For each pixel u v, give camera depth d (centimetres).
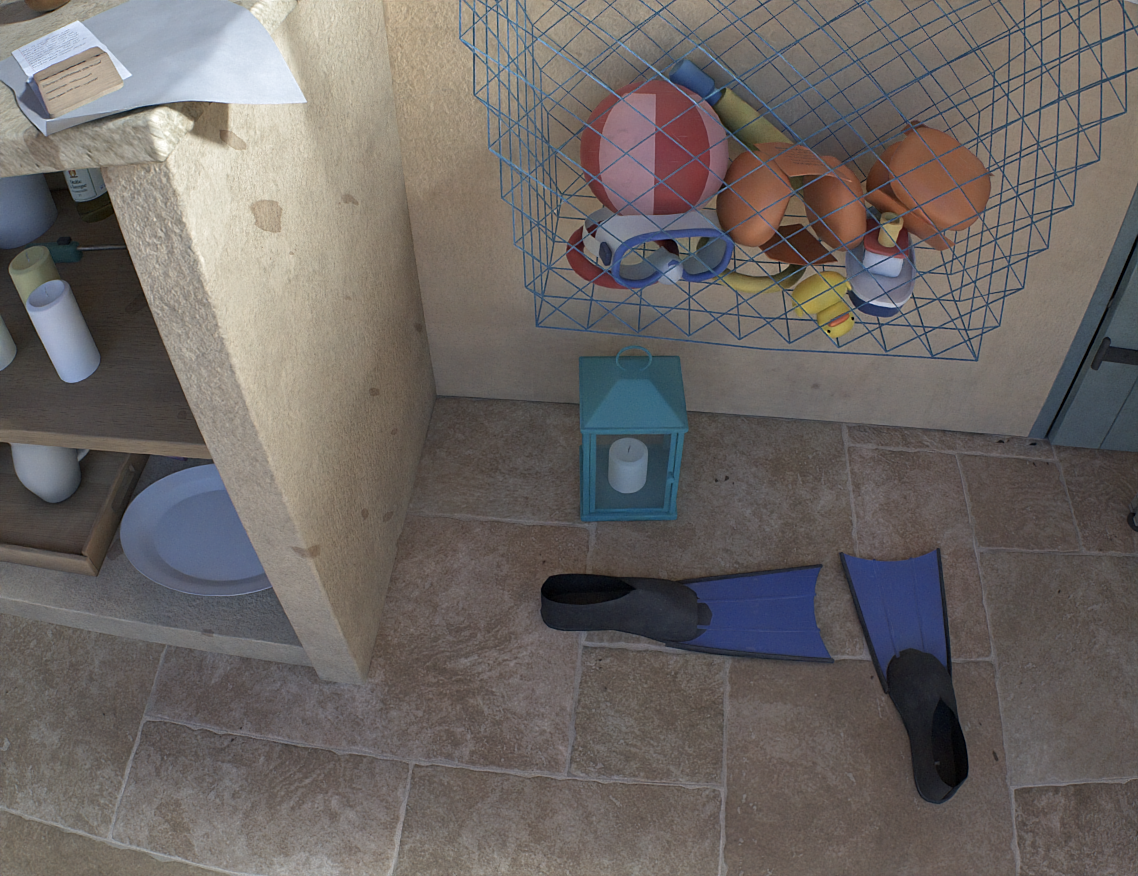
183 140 62.8
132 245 67.8
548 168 125.2
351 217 106.0
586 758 119.2
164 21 67.8
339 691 125.2
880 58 106.3
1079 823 108.9
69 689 123.0
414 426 147.0
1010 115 109.2
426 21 108.5
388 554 135.6
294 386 92.9
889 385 150.6
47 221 122.0
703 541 142.3
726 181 107.0
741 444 155.2
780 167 100.9
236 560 131.2
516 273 140.3
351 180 104.3
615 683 126.6
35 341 105.5
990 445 155.0
